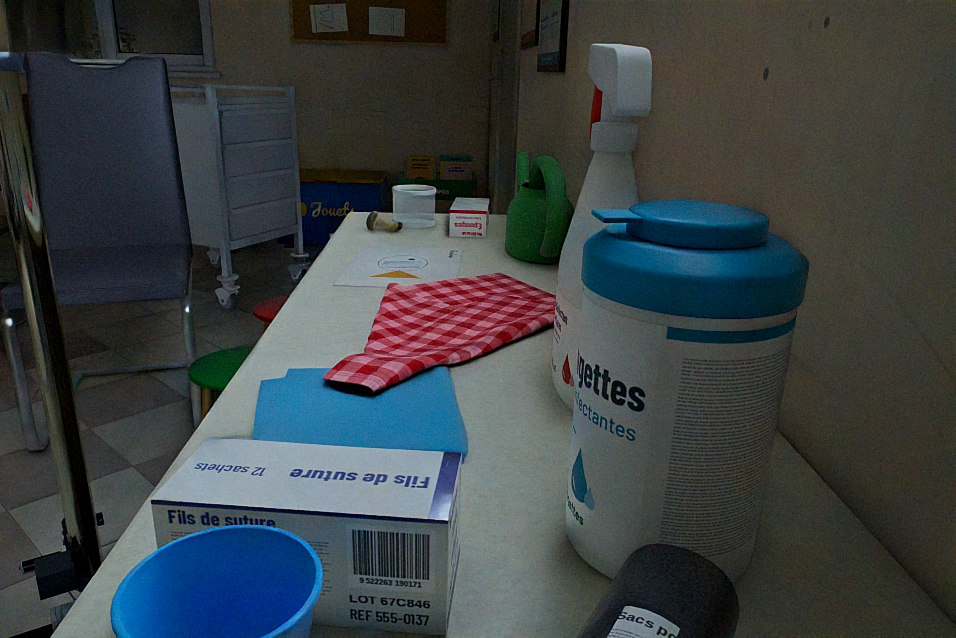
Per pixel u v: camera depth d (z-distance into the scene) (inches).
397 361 23.64
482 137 177.57
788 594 14.70
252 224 126.18
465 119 176.03
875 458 16.96
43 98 84.57
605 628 10.87
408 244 43.13
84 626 13.42
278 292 136.58
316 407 21.55
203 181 120.90
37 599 57.47
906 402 15.84
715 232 12.74
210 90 112.94
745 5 24.75
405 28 168.15
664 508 13.84
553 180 36.94
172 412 88.73
